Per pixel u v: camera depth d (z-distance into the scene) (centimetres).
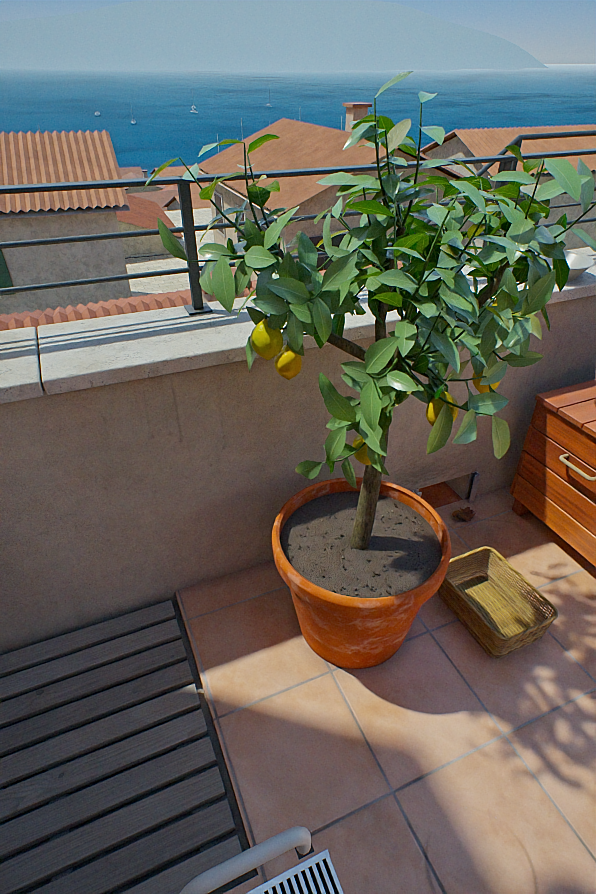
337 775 124.7
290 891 114.0
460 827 116.6
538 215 92.3
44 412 120.2
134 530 148.4
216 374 132.5
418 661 148.5
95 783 127.0
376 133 80.1
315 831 115.8
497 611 161.8
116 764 126.7
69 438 126.0
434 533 143.3
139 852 112.8
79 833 115.6
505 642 142.0
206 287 87.0
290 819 117.5
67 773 125.1
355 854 112.5
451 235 103.5
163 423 133.9
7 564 137.8
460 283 72.2
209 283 86.7
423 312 73.4
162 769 125.8
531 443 180.0
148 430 133.3
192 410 135.3
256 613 161.2
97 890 107.8
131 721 134.9
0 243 119.9
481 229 104.1
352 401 93.7
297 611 144.7
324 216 146.3
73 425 124.6
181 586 167.8
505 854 112.8
